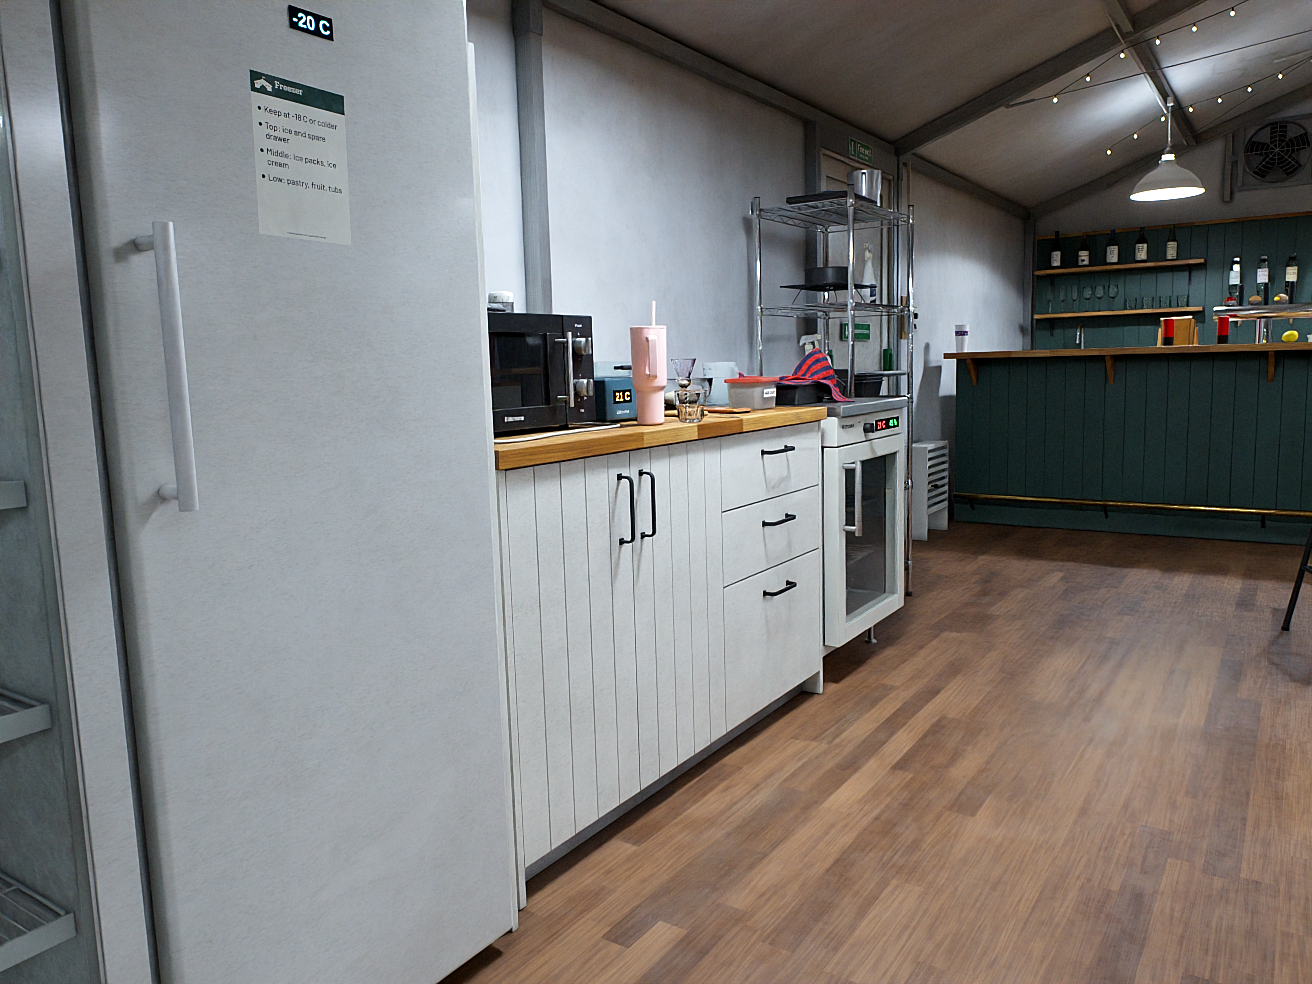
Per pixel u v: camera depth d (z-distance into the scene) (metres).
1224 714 2.790
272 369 1.292
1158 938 1.741
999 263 7.178
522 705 1.861
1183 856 2.019
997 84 4.806
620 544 2.102
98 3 1.087
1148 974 1.641
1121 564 4.773
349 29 1.368
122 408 1.133
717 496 2.448
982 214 6.741
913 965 1.684
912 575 4.665
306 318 1.332
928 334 5.910
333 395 1.375
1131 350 5.274
